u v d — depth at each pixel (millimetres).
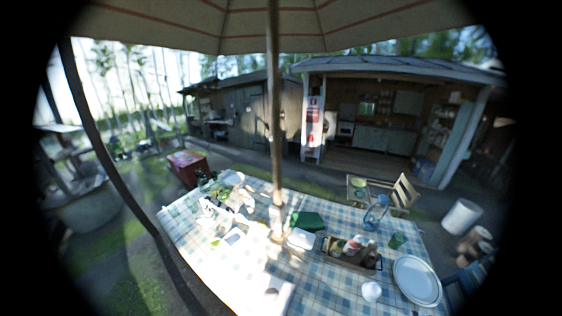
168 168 2787
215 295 778
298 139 3448
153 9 405
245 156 3575
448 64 1180
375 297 317
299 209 886
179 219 765
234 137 4363
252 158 3426
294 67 2035
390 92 2962
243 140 4070
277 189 530
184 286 799
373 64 1440
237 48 1062
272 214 578
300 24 791
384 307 297
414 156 2346
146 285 716
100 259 763
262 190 1101
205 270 486
